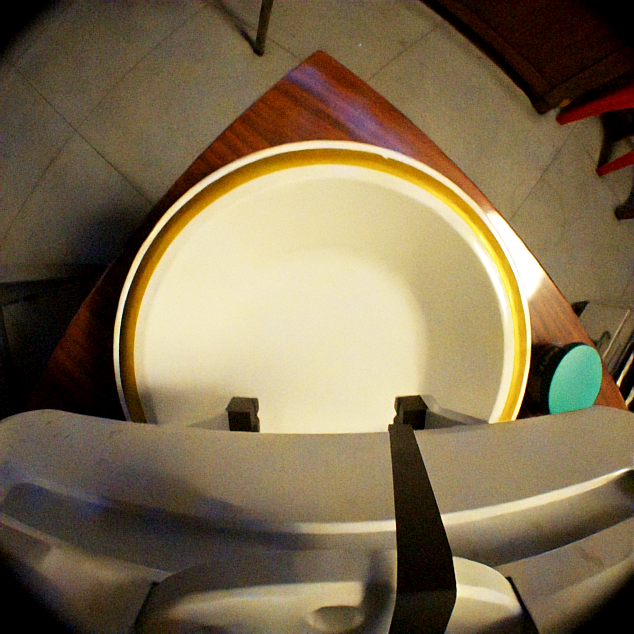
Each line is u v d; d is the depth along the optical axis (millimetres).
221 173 173
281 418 235
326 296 230
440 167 236
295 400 235
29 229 891
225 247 193
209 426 118
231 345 227
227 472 73
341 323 233
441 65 950
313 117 225
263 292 226
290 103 223
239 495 65
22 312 914
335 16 906
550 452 72
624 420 78
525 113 988
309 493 67
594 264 1064
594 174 1033
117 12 828
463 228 187
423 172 181
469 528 55
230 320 223
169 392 192
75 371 228
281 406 235
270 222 195
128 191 916
